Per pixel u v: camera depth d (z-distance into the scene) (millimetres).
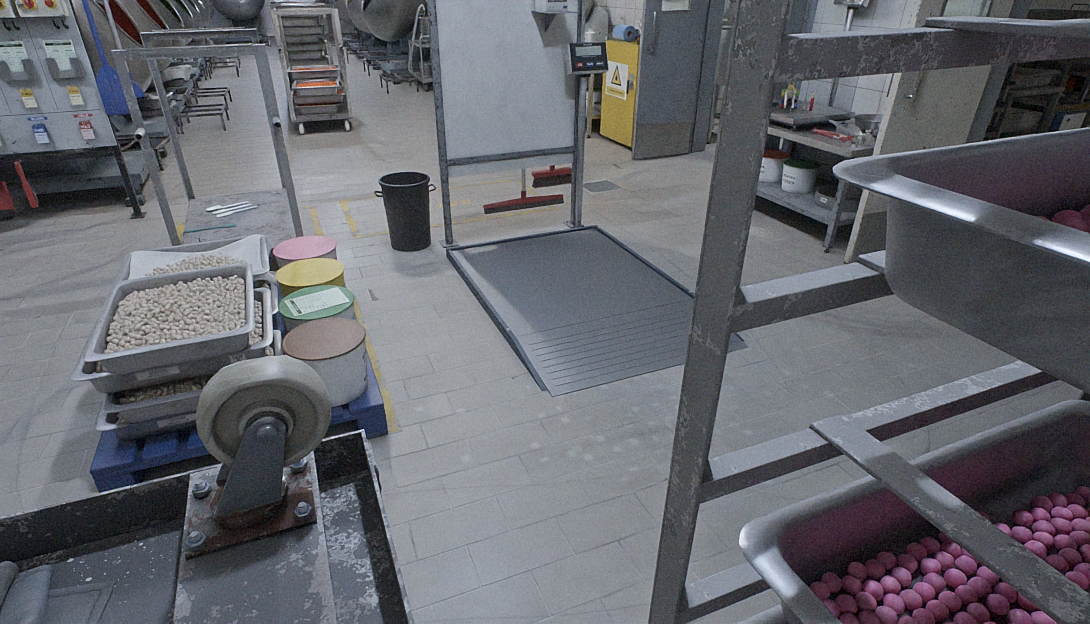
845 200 3629
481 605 1607
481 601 1617
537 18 3375
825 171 4262
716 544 1774
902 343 2732
